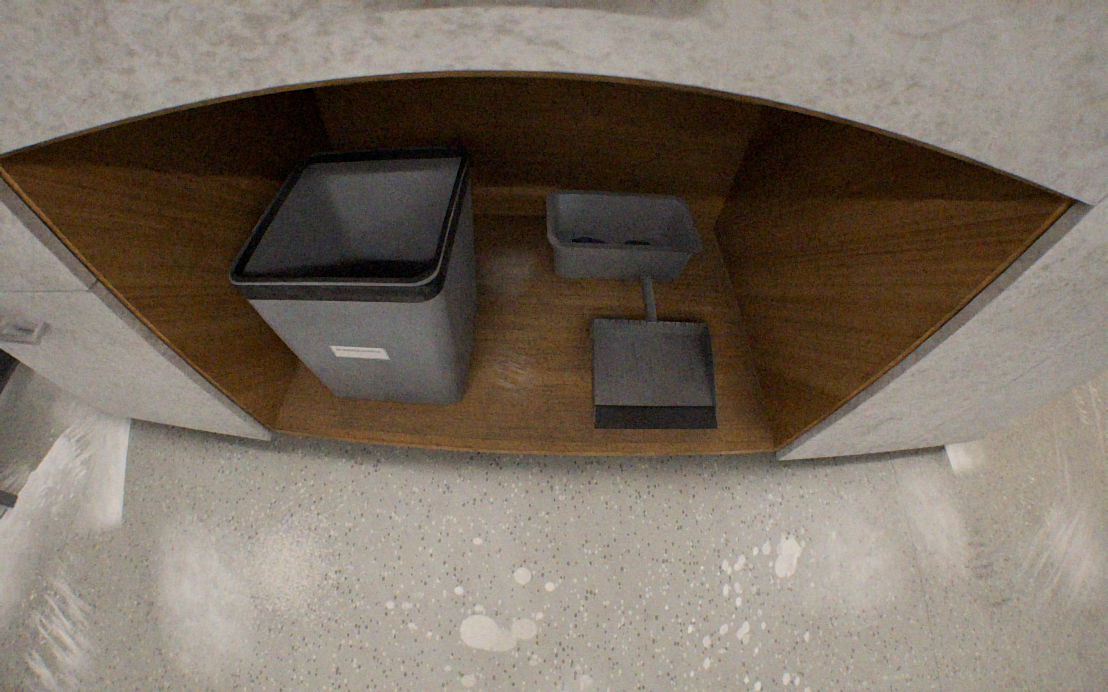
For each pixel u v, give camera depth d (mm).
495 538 722
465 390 775
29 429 733
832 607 631
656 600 660
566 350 842
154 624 549
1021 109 153
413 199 711
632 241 1018
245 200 597
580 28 166
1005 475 760
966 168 318
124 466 722
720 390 799
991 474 765
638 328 853
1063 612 538
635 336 863
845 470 795
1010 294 294
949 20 129
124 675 480
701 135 844
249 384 642
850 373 533
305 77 181
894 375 453
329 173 658
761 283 817
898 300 440
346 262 817
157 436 775
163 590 591
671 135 852
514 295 917
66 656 469
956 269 345
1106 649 465
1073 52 117
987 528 686
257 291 469
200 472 741
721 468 805
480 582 675
